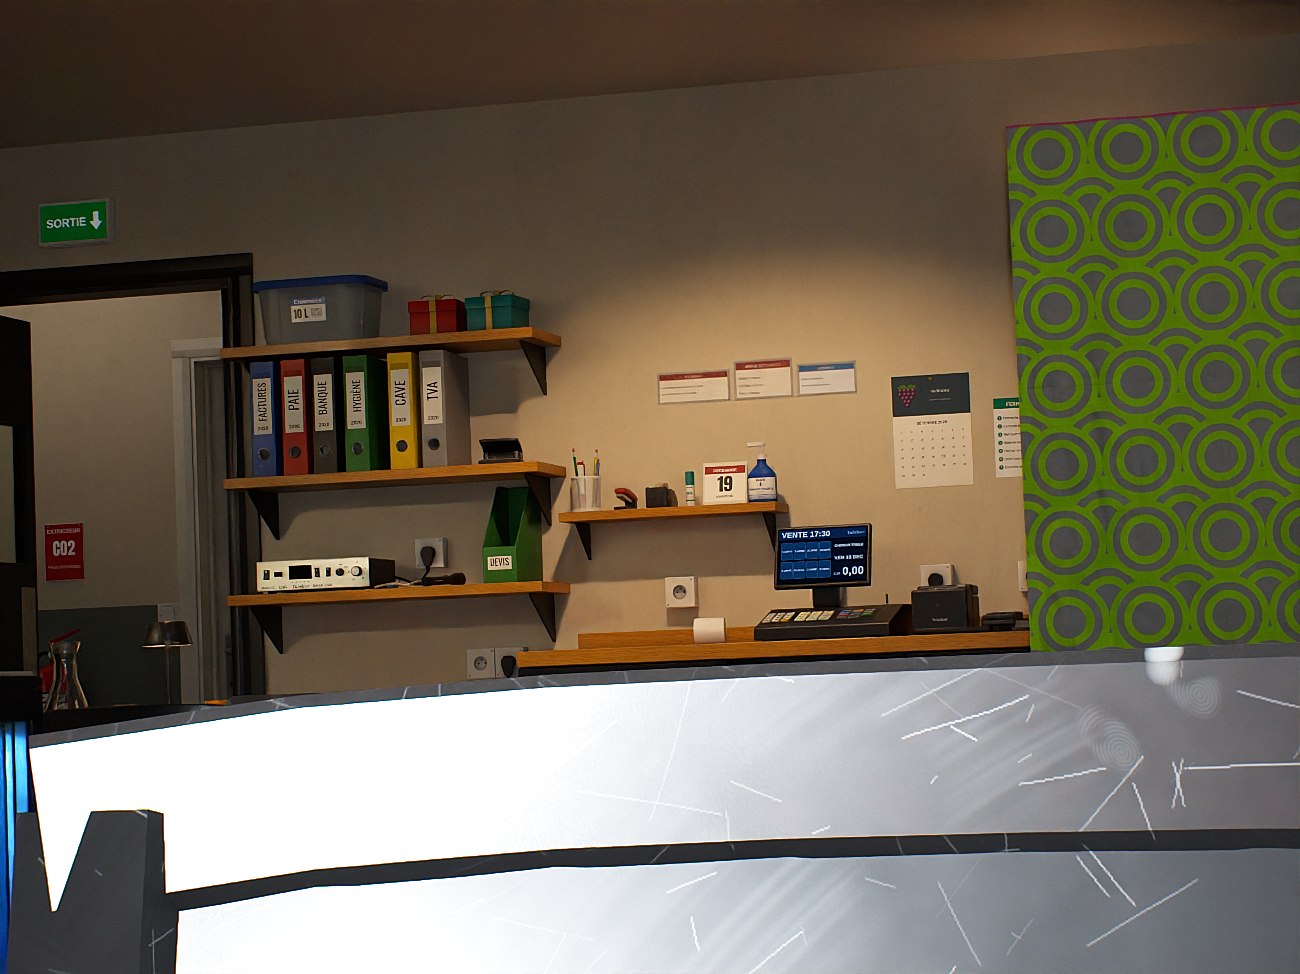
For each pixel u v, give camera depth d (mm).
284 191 8846
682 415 8512
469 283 8689
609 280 8585
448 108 8726
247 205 8873
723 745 716
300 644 8763
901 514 8342
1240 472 5171
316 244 8812
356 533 8737
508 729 721
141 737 715
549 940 720
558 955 719
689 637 8458
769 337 8460
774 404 8447
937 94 8375
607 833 718
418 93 8492
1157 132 5245
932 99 8378
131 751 714
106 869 708
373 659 8705
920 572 8275
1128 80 8245
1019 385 5283
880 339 8381
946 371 8330
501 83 8397
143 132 8911
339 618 8737
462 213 8705
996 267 8310
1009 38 8061
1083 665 695
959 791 704
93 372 10987
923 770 706
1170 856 691
